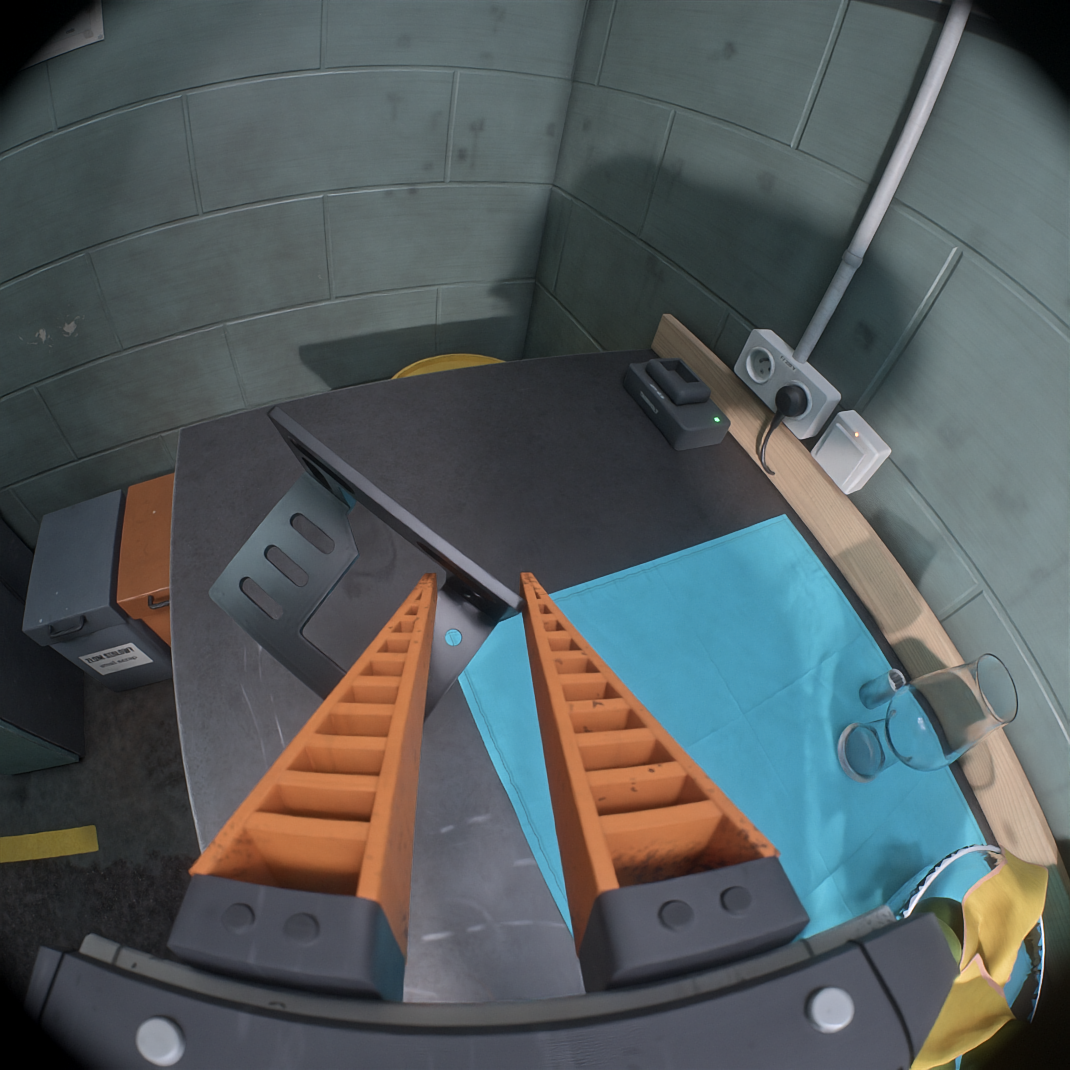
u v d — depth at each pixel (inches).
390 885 2.30
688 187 23.55
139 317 28.90
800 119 15.39
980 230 10.82
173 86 17.15
